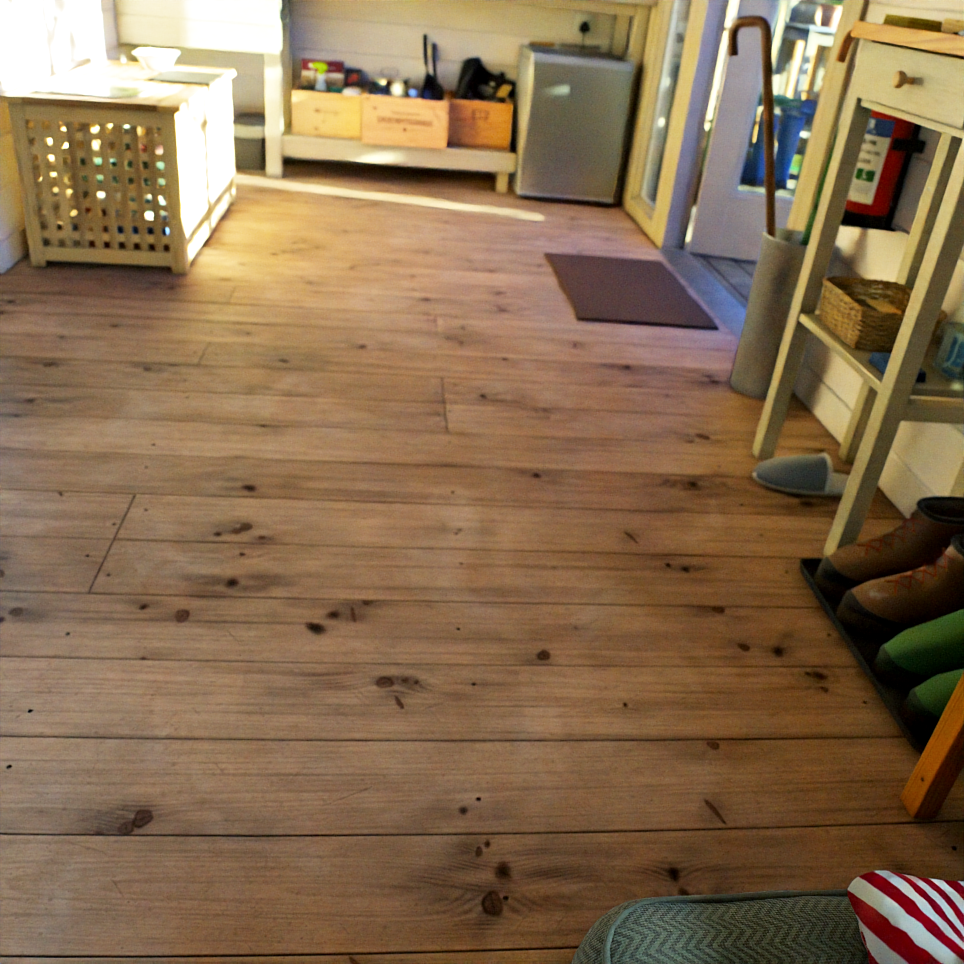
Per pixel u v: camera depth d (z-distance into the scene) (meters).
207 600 1.384
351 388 2.107
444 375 2.223
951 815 1.145
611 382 2.287
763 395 2.279
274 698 1.218
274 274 2.780
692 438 2.049
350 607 1.404
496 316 2.635
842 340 1.678
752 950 0.499
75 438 1.779
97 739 1.123
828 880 1.043
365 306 2.603
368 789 1.100
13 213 2.623
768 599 1.529
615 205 4.109
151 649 1.276
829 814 1.131
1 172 2.524
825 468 1.851
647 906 0.532
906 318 1.425
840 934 0.511
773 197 2.072
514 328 2.560
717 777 1.170
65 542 1.476
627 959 0.497
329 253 3.026
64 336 2.215
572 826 1.080
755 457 1.995
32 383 1.974
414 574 1.495
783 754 1.216
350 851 1.020
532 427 2.019
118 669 1.235
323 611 1.389
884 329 1.602
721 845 1.075
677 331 2.676
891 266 1.905
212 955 0.896
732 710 1.282
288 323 2.431
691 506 1.780
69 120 2.446
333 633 1.346
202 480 1.688
